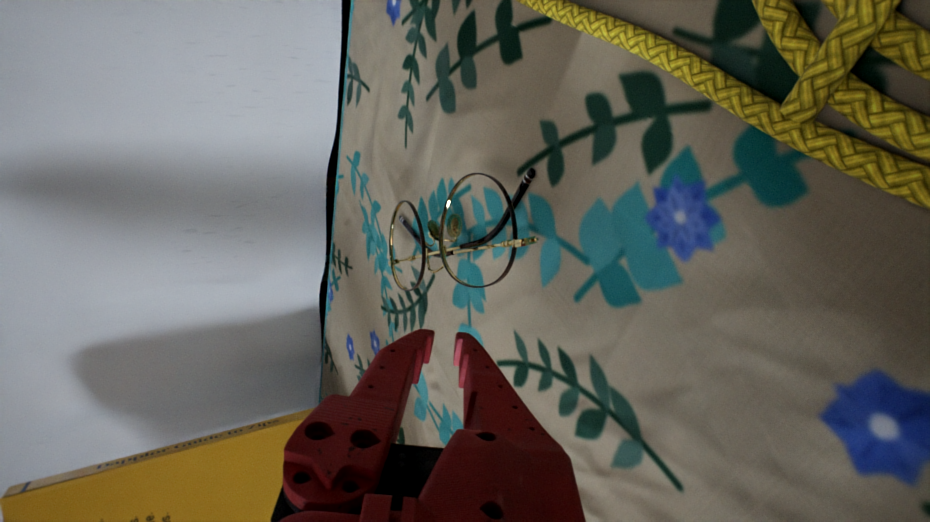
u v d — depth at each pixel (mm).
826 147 110
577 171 188
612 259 179
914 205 104
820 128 112
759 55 127
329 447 111
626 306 176
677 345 160
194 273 455
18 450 490
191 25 343
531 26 200
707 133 142
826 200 118
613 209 176
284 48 376
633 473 183
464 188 260
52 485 387
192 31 344
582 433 205
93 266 413
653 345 168
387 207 353
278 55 377
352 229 426
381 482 117
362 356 446
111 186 388
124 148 367
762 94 124
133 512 410
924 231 103
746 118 125
